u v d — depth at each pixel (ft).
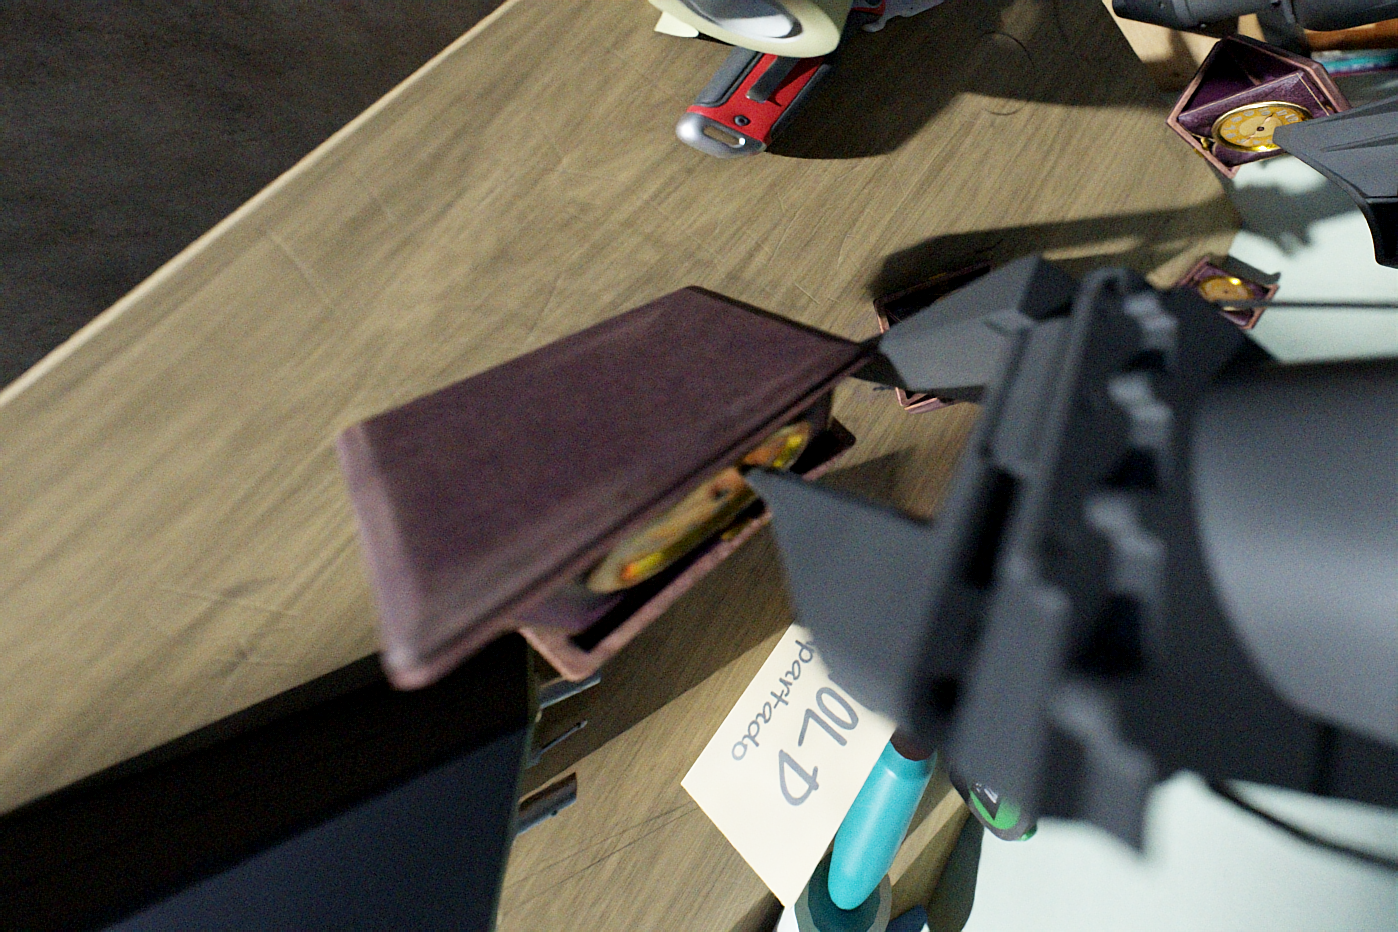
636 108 0.541
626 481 0.267
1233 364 0.296
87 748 0.377
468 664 0.504
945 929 1.213
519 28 0.467
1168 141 1.396
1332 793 0.183
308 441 0.425
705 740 0.736
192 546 0.394
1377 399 0.201
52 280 1.808
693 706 0.713
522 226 0.494
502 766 0.454
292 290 0.405
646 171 0.557
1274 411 0.221
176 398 0.377
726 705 0.750
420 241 0.448
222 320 0.384
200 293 0.376
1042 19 0.955
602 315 0.553
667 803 0.713
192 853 0.352
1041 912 1.146
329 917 0.392
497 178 0.476
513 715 0.463
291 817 0.377
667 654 0.673
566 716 0.601
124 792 0.379
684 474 0.279
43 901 0.323
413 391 0.463
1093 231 1.213
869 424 0.842
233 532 0.406
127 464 0.367
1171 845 1.102
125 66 1.830
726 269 0.636
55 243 1.800
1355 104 2.000
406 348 0.454
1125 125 1.227
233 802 0.381
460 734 0.443
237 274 0.385
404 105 0.428
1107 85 1.143
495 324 0.493
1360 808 0.189
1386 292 1.534
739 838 0.675
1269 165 2.046
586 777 0.630
